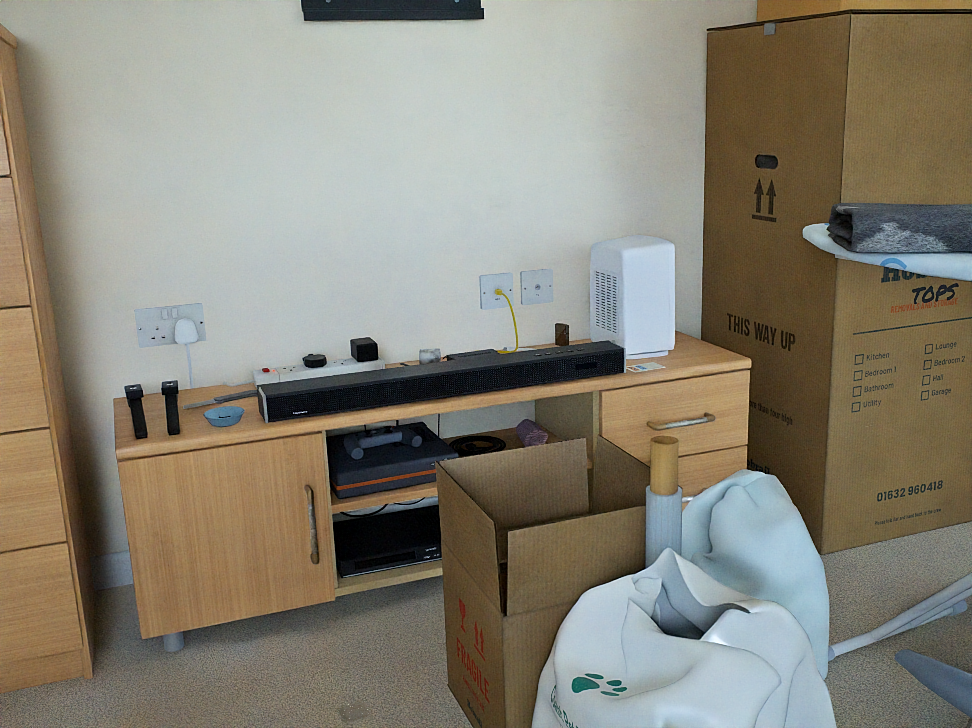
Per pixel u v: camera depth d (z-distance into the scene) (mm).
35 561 1828
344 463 2118
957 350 2336
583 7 2404
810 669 1242
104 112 2085
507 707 1559
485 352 2328
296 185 2259
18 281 1711
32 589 1837
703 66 2554
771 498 1863
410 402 2053
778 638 1210
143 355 2225
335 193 2295
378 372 2078
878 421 2298
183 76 2124
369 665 1945
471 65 2339
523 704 1568
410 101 2308
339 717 1783
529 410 2602
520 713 1570
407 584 2266
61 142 2070
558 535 1504
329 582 2062
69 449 2080
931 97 2143
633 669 1300
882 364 2264
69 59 2040
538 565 1509
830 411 2242
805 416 2321
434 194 2378
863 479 2324
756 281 2438
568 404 2343
